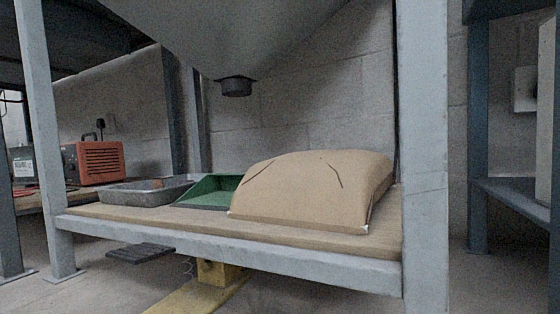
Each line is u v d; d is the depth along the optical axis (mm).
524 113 656
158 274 645
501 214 699
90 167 998
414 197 246
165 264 701
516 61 654
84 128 1662
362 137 850
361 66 831
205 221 453
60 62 1082
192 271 650
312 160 424
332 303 484
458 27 701
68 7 838
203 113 1168
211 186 735
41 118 616
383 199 536
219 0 516
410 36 234
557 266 282
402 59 239
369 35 809
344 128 875
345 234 345
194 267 672
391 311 451
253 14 511
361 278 284
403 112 243
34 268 729
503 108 674
